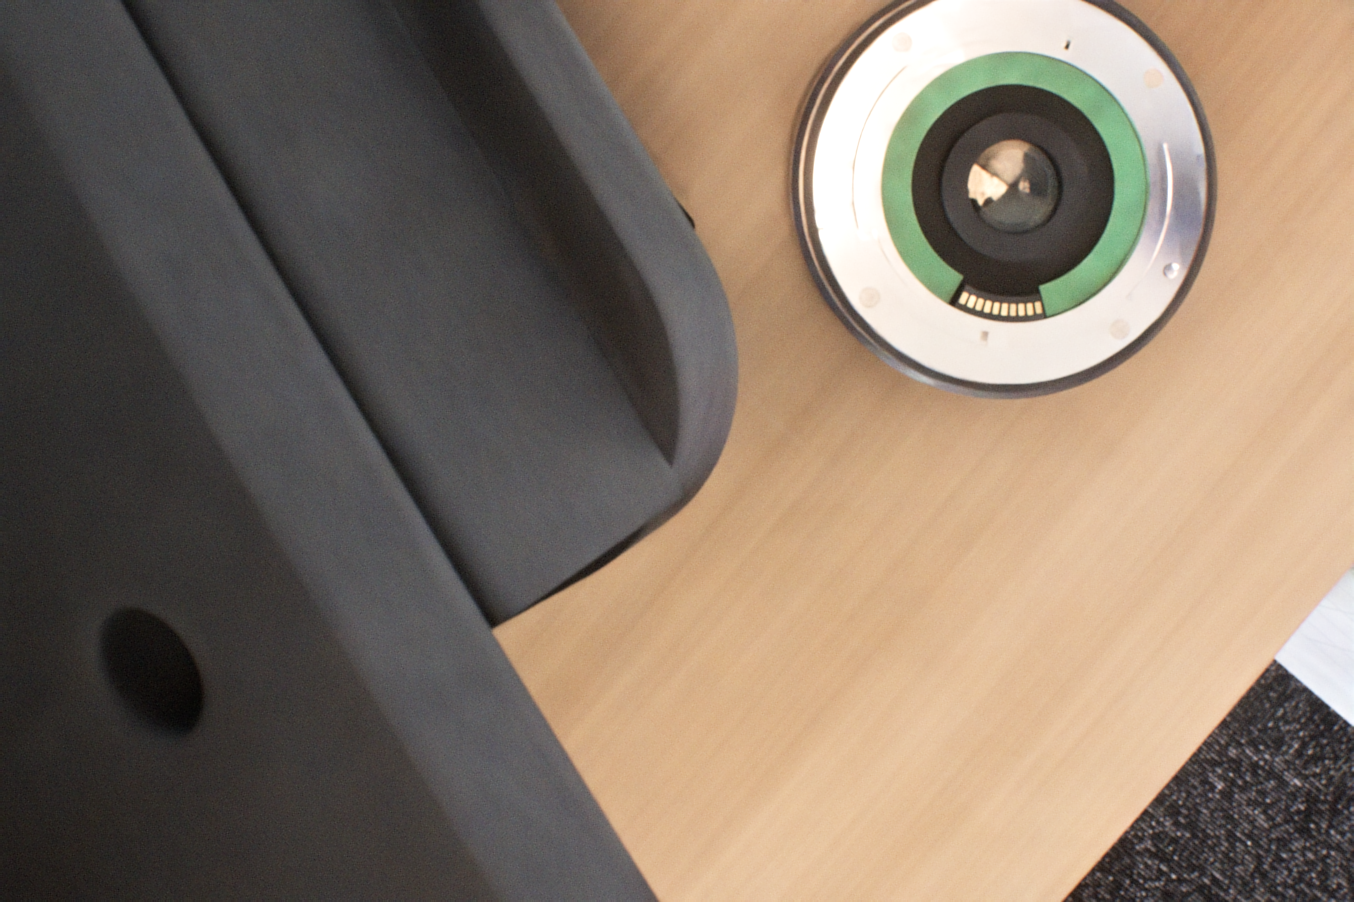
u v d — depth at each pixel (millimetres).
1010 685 341
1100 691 341
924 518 336
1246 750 1155
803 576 338
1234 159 328
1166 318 316
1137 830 1161
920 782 343
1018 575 338
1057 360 312
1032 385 314
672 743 341
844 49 309
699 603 338
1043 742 342
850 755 342
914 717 341
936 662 340
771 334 332
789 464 335
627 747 341
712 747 342
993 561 338
